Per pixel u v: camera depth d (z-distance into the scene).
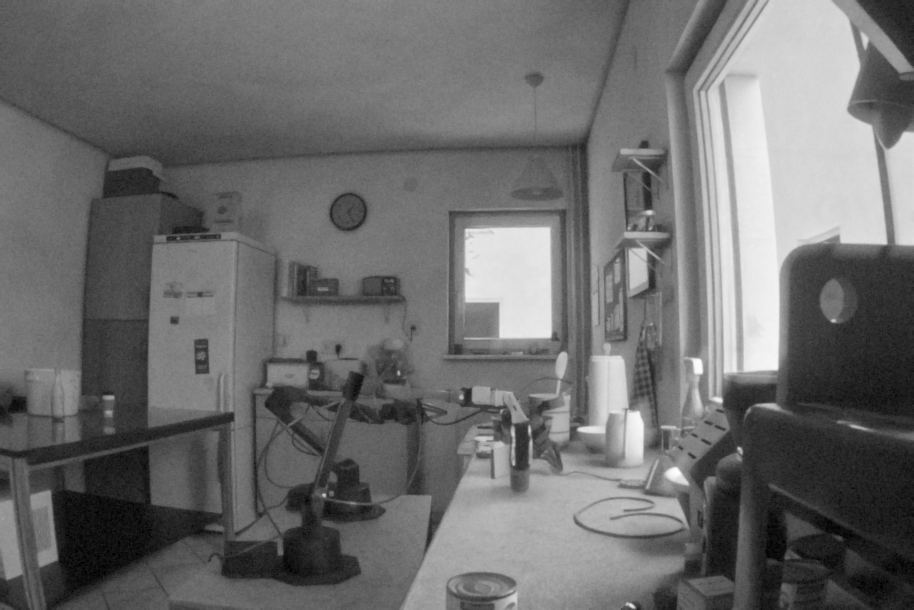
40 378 2.407
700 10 1.407
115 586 2.417
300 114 3.491
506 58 2.820
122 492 3.558
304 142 3.991
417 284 4.110
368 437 3.662
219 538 3.374
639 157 1.831
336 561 1.220
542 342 4.084
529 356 3.944
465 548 0.866
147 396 3.599
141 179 3.805
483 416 3.889
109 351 3.652
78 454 1.831
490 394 1.400
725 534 0.466
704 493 0.544
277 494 3.676
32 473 3.070
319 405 1.761
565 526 0.975
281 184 4.261
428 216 4.147
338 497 1.678
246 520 3.563
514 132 3.850
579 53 2.747
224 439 3.126
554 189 3.043
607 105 3.002
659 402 1.956
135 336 3.643
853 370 0.324
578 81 3.061
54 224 3.384
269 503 3.675
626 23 2.347
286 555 1.197
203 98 3.163
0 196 2.854
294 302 4.172
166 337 3.523
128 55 2.554
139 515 2.907
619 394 1.810
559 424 1.806
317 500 1.217
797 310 0.326
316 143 4.020
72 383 2.533
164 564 2.820
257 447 3.714
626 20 2.342
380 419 1.706
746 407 0.469
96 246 3.731
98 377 3.643
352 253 4.168
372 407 3.677
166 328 3.528
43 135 3.203
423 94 3.252
